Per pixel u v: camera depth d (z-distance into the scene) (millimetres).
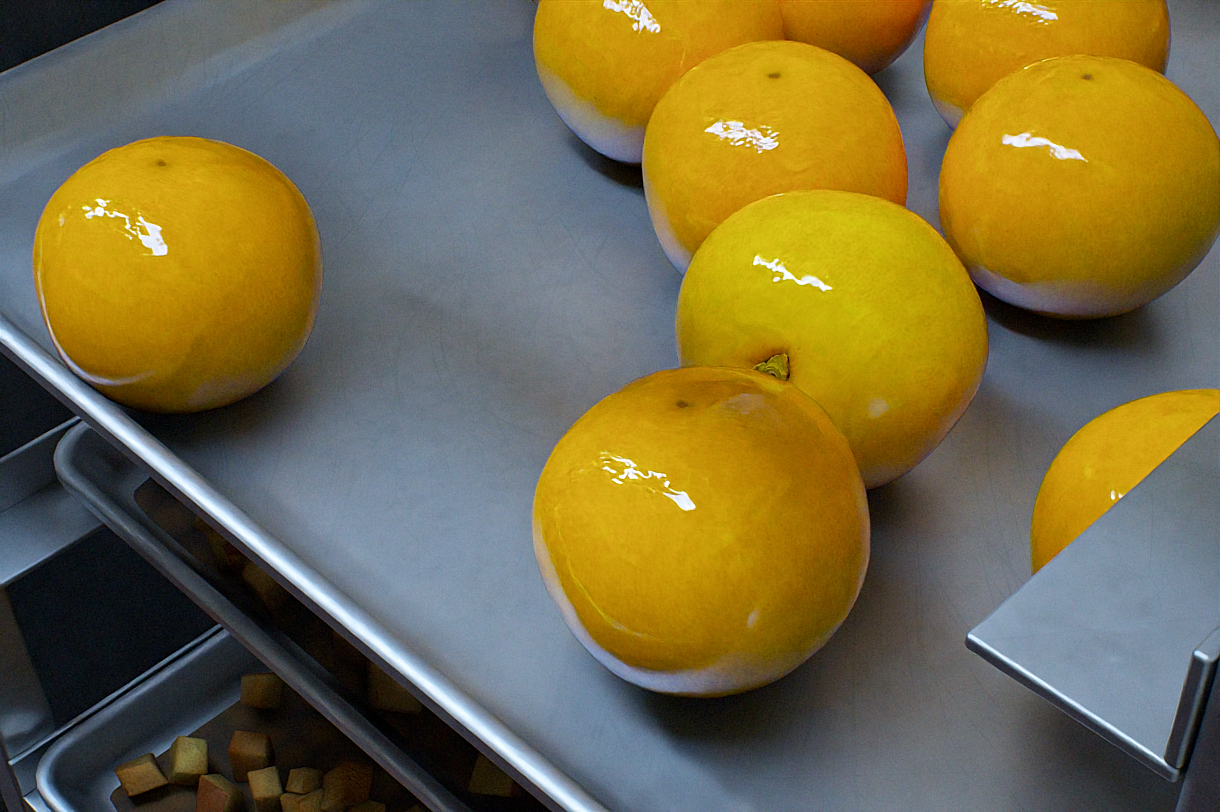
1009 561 477
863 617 464
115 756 796
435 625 465
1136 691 258
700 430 407
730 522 397
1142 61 562
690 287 470
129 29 637
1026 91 517
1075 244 506
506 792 593
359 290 565
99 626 979
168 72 647
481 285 566
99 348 484
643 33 560
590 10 566
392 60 663
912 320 446
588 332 549
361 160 617
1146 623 267
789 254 451
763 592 399
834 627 422
